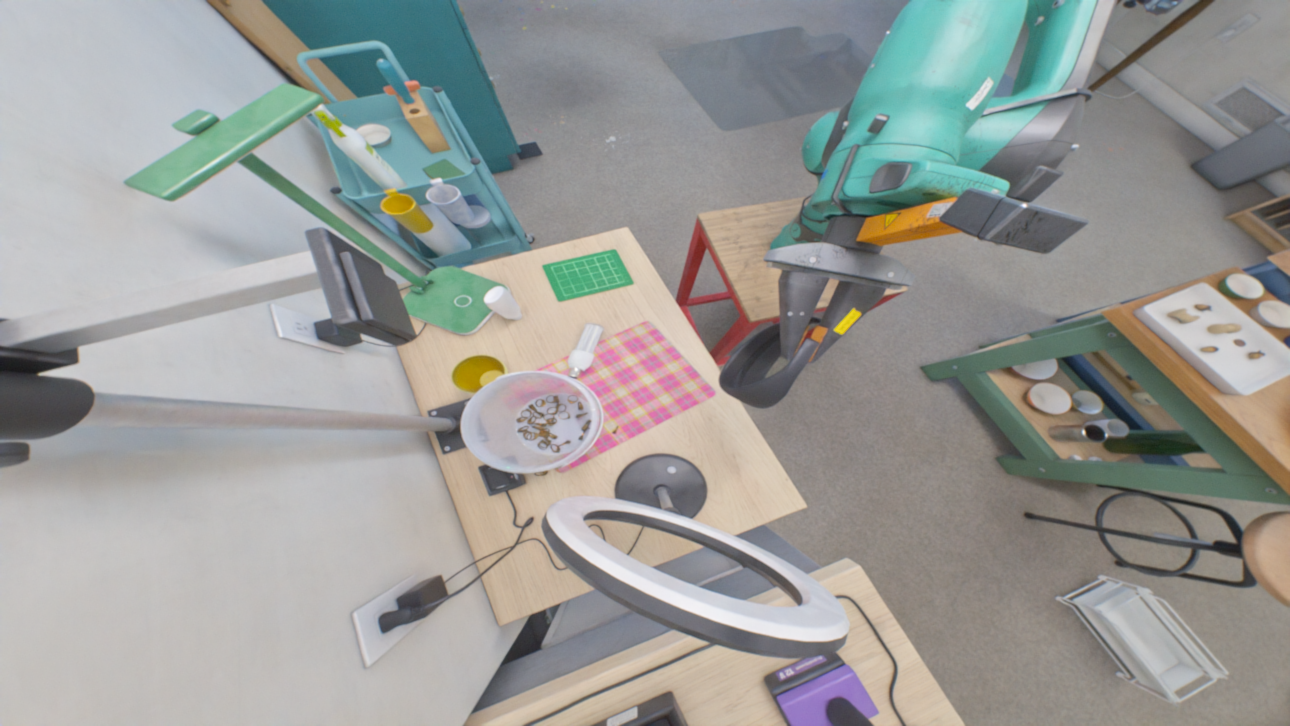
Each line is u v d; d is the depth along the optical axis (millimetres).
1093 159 2061
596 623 752
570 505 339
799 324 330
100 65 461
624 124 2011
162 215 436
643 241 1762
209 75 663
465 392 689
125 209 398
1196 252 1870
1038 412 1328
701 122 2038
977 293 1738
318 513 428
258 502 373
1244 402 821
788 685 477
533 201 1815
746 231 903
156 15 611
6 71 359
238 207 561
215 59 707
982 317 1696
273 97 417
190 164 378
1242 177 1933
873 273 314
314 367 539
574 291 845
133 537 278
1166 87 2166
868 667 516
